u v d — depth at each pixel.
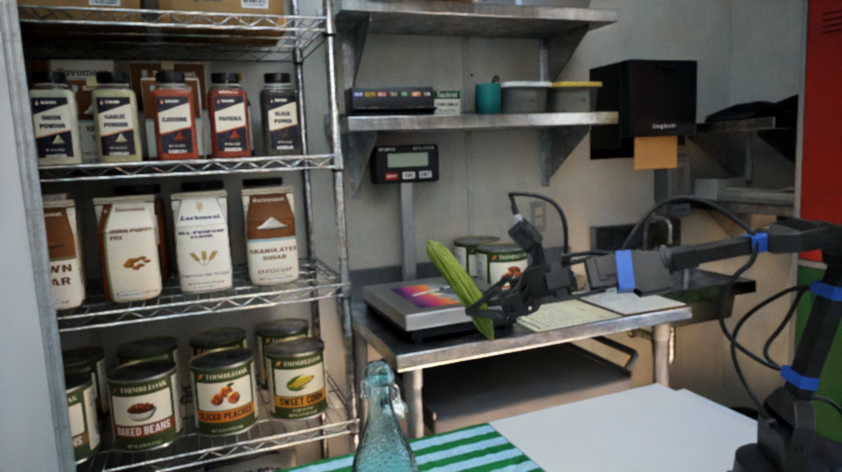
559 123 1.869
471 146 2.095
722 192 2.303
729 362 2.622
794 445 0.845
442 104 1.878
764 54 2.336
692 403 1.305
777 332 0.927
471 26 1.876
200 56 1.750
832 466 0.933
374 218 1.997
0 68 0.837
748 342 2.522
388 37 1.948
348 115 1.730
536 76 2.161
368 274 1.973
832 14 1.783
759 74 2.363
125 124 1.334
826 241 0.806
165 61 1.610
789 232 0.818
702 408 1.278
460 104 2.065
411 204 1.858
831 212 1.838
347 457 1.131
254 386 1.532
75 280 1.341
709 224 2.539
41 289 0.914
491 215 2.155
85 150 1.451
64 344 1.703
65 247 1.321
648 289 0.858
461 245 1.952
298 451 1.988
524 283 0.912
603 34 2.245
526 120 1.825
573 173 2.263
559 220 2.263
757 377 2.496
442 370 1.854
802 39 1.875
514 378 1.763
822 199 1.861
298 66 1.808
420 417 1.491
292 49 1.803
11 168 0.844
